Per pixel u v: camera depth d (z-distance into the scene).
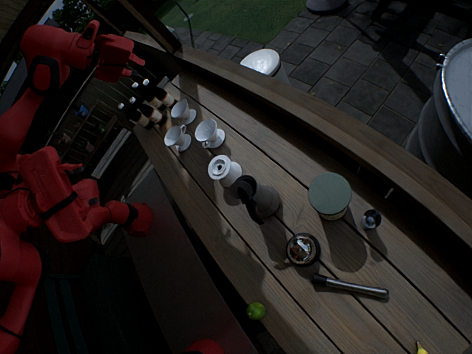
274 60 1.195
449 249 0.427
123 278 1.843
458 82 0.450
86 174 2.860
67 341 1.224
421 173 0.375
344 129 0.500
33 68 0.343
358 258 0.482
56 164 0.335
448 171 0.563
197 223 0.770
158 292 0.876
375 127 1.324
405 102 1.245
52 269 1.648
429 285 0.366
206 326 0.716
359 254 0.484
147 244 1.001
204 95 0.991
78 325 1.393
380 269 0.444
